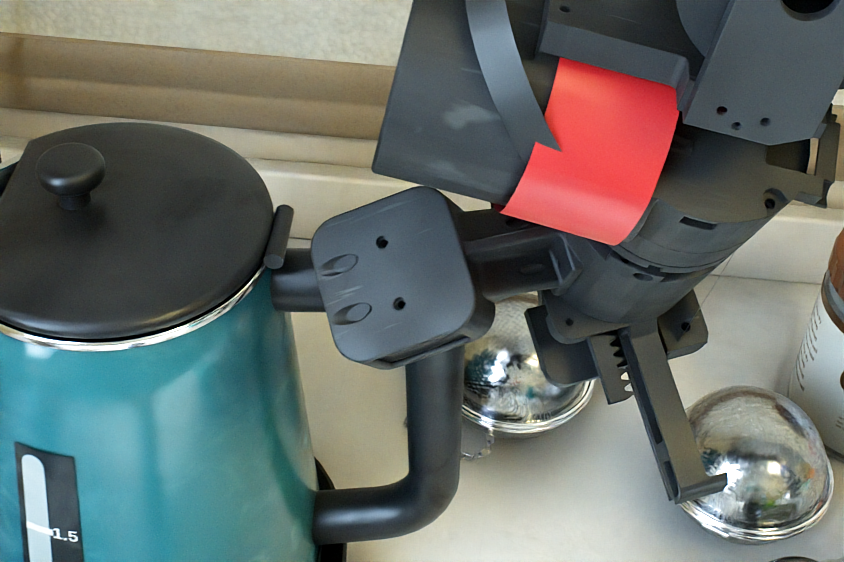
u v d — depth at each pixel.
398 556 0.638
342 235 0.412
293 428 0.534
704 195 0.347
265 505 0.526
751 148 0.353
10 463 0.482
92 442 0.466
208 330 0.461
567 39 0.330
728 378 0.744
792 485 0.617
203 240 0.472
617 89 0.338
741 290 0.801
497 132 0.341
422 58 0.337
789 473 0.617
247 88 0.755
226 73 0.750
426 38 0.337
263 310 0.486
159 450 0.474
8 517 0.499
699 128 0.353
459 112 0.339
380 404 0.712
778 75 0.312
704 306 0.788
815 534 0.664
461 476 0.678
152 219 0.476
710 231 0.352
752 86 0.315
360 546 0.641
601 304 0.426
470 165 0.348
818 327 0.683
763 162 0.352
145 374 0.455
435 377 0.512
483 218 0.417
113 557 0.497
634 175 0.341
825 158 0.355
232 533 0.516
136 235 0.469
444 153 0.346
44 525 0.491
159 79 0.755
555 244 0.418
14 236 0.467
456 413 0.530
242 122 0.771
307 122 0.768
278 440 0.521
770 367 0.752
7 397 0.464
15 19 0.744
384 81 0.748
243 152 0.794
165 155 0.507
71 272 0.454
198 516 0.500
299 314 0.761
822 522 0.670
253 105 0.763
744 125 0.322
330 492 0.585
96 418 0.460
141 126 0.526
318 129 0.771
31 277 0.452
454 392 0.522
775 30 0.305
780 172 0.352
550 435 0.703
